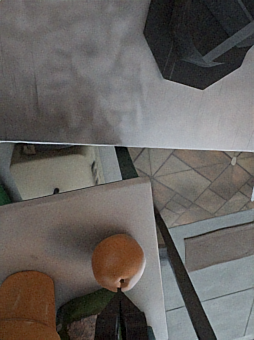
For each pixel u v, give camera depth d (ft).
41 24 1.034
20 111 1.204
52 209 0.986
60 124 1.278
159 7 1.062
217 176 3.989
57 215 1.007
